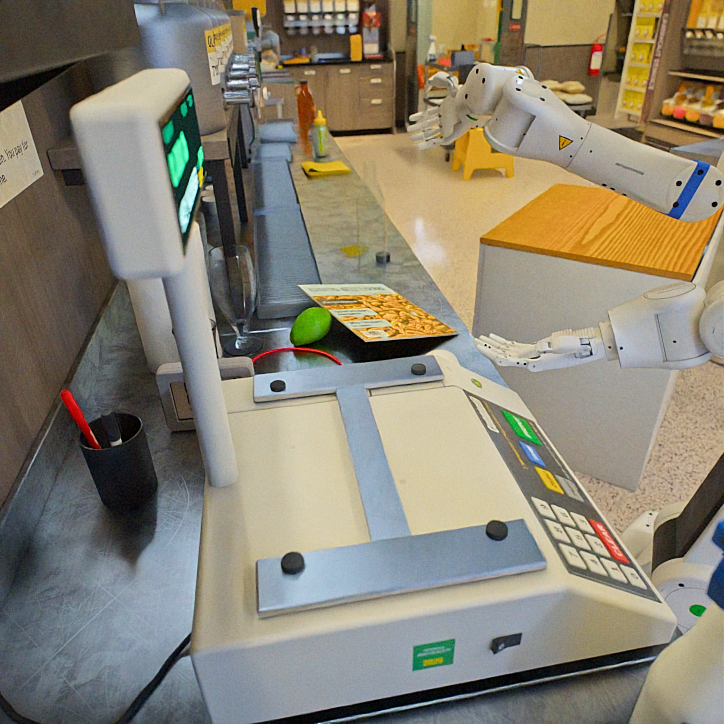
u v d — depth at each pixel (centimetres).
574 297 175.0
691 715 37.6
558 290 176.9
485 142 539.7
